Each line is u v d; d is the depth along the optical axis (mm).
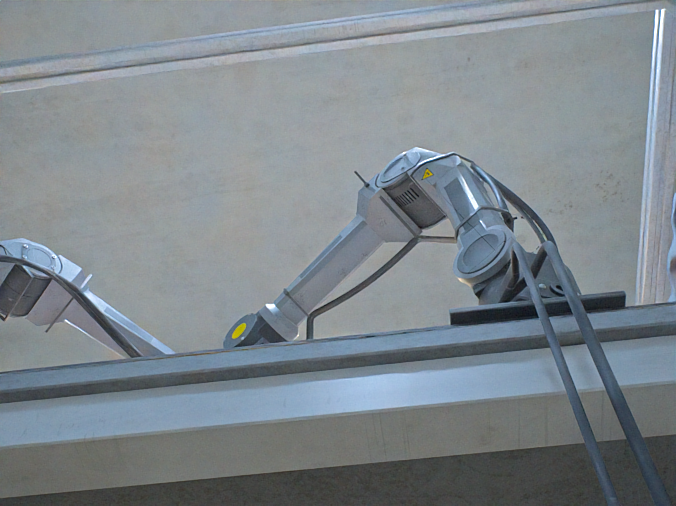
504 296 619
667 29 1283
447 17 1271
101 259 2356
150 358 619
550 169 2215
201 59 1304
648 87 2096
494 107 2122
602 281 2404
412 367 568
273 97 2105
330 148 2180
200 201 2260
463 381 549
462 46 2039
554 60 2058
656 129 1370
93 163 2199
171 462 559
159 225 2299
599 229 2313
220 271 2379
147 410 565
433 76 2078
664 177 1426
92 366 599
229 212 2278
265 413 547
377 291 2418
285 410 547
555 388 532
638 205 2273
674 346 553
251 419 544
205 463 560
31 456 555
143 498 645
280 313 995
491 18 1282
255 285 2405
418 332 585
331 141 2169
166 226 2301
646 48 2044
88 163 2199
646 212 1466
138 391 584
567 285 522
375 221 994
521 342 567
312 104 2115
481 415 538
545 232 867
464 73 2075
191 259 2357
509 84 2090
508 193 915
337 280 1009
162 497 645
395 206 988
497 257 702
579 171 2218
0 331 2487
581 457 625
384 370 569
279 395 561
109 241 2325
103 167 2205
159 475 565
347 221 2295
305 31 1282
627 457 625
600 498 648
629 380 530
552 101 2115
